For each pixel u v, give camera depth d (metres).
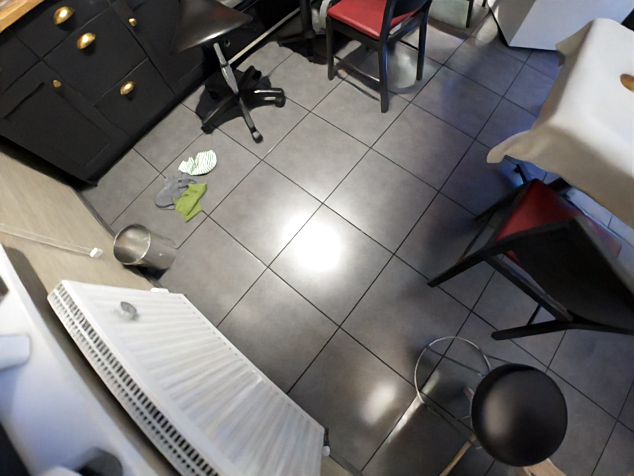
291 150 1.526
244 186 1.468
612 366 1.059
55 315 0.604
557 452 0.968
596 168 0.641
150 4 1.152
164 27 1.281
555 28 1.523
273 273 1.305
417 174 1.436
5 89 0.896
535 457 0.593
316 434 0.880
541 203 0.859
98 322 0.579
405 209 1.374
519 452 0.600
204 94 1.713
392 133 1.529
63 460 0.339
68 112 1.158
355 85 1.662
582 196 1.343
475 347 1.144
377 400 1.100
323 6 1.680
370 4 1.257
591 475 0.921
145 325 0.728
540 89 1.597
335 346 1.183
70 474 0.276
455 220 1.341
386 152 1.490
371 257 1.304
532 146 0.721
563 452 0.965
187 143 1.588
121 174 1.548
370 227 1.354
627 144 0.596
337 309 1.235
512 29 1.636
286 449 0.678
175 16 1.287
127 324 0.665
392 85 1.648
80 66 1.076
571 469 0.938
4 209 0.765
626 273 0.414
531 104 1.559
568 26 1.493
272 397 0.919
